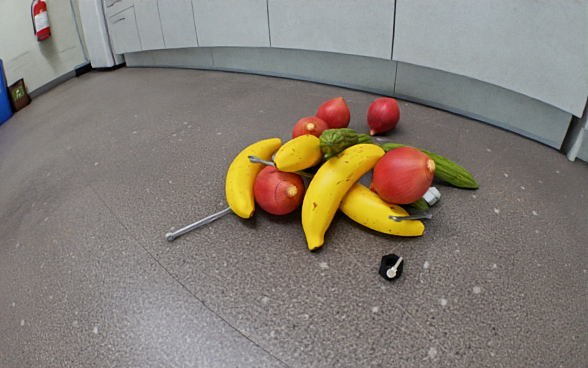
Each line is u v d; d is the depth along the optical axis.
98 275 0.285
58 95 1.313
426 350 0.212
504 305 0.233
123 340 0.219
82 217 0.374
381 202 0.322
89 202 0.406
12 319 0.191
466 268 0.283
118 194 0.423
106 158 0.532
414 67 0.653
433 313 0.244
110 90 1.071
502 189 0.394
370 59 0.713
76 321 0.225
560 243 0.283
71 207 0.395
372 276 0.289
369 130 0.568
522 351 0.183
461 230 0.332
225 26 0.849
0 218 0.359
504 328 0.211
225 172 0.463
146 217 0.376
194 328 0.242
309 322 0.249
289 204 0.333
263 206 0.344
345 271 0.297
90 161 0.527
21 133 0.823
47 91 1.642
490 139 0.535
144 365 0.201
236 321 0.251
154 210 0.388
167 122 0.661
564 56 0.350
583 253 0.256
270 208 0.339
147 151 0.542
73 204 0.402
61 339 0.199
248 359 0.218
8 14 0.927
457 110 0.644
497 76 0.485
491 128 0.581
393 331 0.234
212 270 0.302
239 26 0.818
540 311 0.213
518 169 0.438
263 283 0.288
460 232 0.329
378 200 0.325
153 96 0.872
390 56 0.616
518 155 0.479
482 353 0.196
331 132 0.310
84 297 0.254
